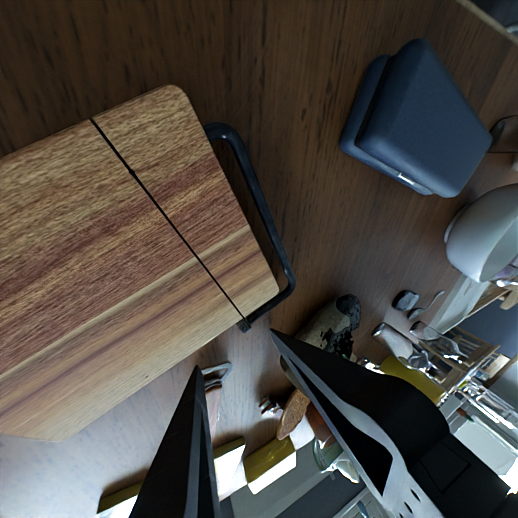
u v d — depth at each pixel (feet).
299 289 0.676
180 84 0.313
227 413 0.844
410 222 0.788
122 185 0.284
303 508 5.338
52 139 0.236
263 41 0.334
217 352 0.640
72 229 0.282
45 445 0.513
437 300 1.406
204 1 0.285
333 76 0.409
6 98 0.249
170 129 0.279
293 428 1.028
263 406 0.907
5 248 0.261
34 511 0.606
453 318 2.023
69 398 0.403
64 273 0.302
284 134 0.419
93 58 0.265
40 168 0.242
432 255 1.022
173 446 0.230
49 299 0.309
